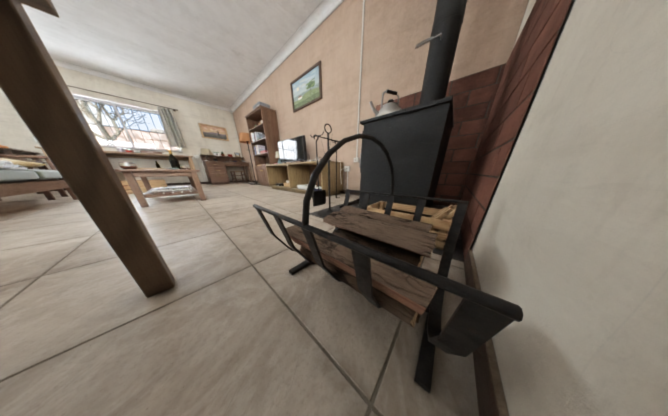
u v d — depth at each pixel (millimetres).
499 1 827
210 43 1882
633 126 111
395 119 719
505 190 325
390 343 253
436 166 715
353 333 269
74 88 2317
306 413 180
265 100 2694
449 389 200
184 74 2476
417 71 1148
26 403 188
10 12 190
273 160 2715
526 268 183
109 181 273
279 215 231
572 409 97
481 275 321
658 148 93
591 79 167
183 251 549
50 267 459
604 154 127
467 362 228
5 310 315
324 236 161
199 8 1479
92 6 1460
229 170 4156
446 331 116
